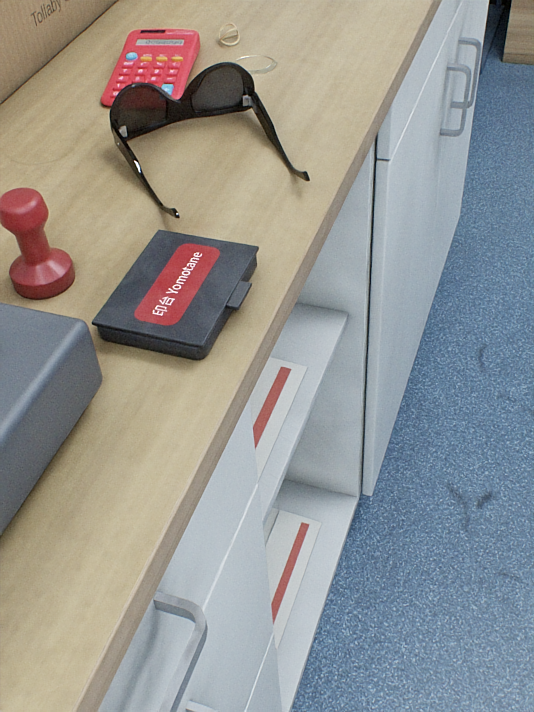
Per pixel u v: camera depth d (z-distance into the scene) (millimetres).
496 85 2644
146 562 384
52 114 696
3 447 367
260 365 493
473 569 1429
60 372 401
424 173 1266
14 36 711
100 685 357
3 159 648
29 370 393
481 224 2129
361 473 1405
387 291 1147
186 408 450
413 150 1118
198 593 584
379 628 1362
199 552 567
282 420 997
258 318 499
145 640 500
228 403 452
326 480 1418
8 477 375
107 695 460
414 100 1044
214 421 443
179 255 523
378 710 1269
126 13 837
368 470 1388
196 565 567
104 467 425
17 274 520
